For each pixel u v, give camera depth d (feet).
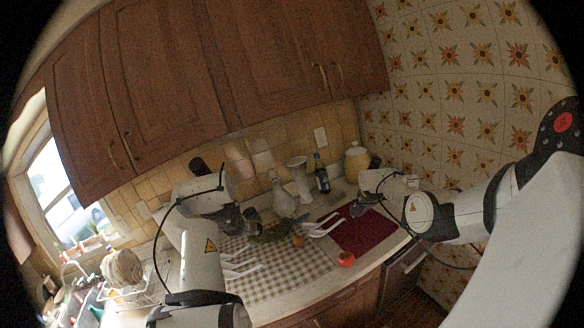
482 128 1.236
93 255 2.111
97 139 1.132
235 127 1.774
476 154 1.421
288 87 1.796
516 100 0.707
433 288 2.670
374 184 1.630
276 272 1.929
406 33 1.538
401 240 1.800
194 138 1.598
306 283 1.694
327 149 3.394
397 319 2.859
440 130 1.828
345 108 3.252
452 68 1.269
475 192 0.560
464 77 1.187
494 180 0.447
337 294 1.862
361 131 3.494
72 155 0.995
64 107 0.757
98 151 1.167
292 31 1.566
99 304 1.696
